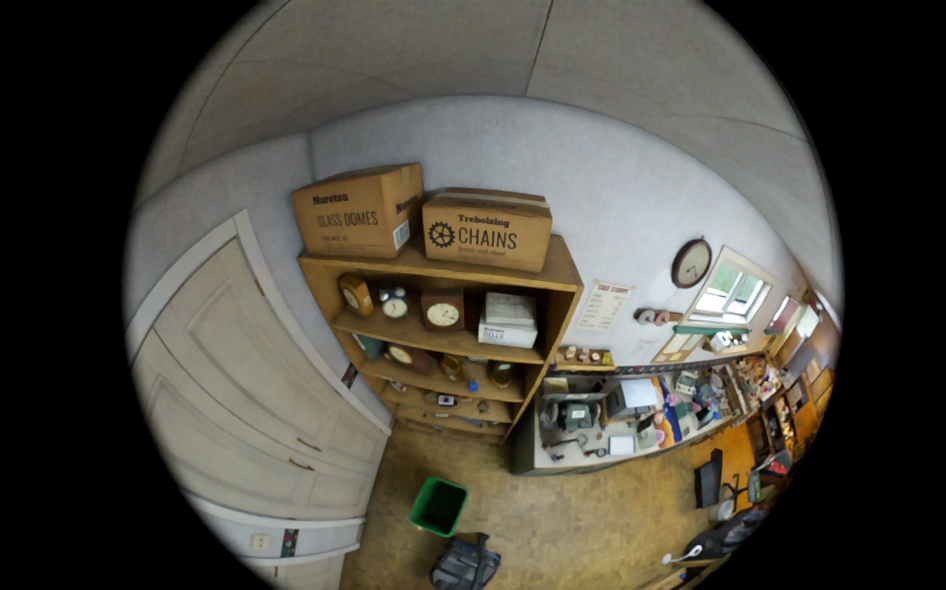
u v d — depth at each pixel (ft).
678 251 2.114
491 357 2.261
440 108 1.619
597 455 2.720
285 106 0.626
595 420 3.312
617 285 2.613
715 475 1.896
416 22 0.305
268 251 1.633
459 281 2.873
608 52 0.374
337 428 2.958
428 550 2.433
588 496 3.668
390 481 4.000
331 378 2.915
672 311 2.740
